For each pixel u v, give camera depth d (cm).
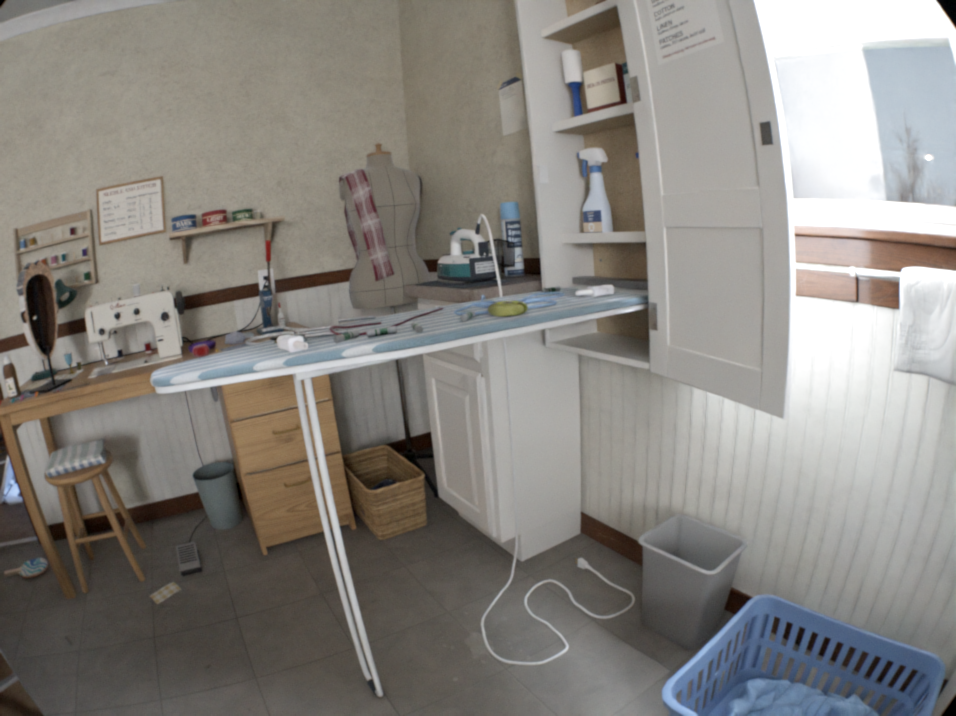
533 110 133.3
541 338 156.8
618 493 162.2
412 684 115.3
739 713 82.5
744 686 91.1
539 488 166.2
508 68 165.7
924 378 73.0
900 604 77.4
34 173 149.9
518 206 169.0
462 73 189.9
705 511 131.5
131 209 179.0
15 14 114.5
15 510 196.3
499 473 156.3
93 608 133.3
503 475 157.4
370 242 198.1
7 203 144.7
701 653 84.0
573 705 103.5
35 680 90.4
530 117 133.7
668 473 142.1
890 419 81.3
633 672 111.0
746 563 120.0
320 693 111.2
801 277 95.5
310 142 216.8
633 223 135.7
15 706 64.4
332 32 209.9
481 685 113.9
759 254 78.5
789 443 105.8
